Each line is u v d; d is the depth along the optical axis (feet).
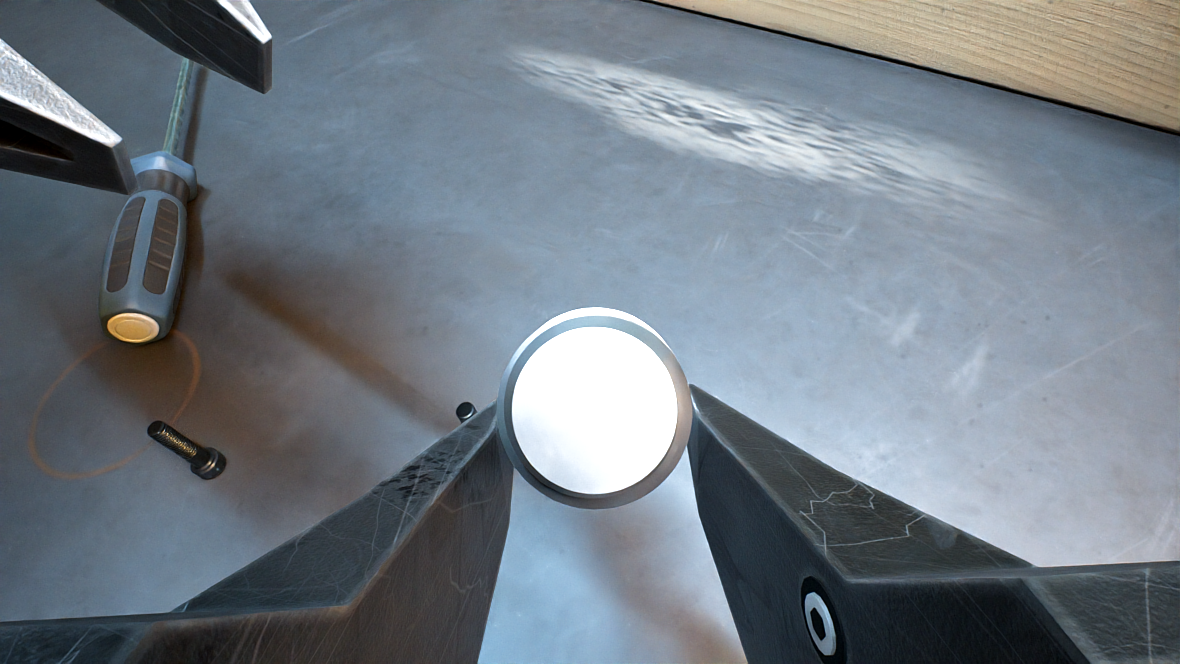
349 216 0.944
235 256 0.922
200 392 0.778
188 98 1.219
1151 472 0.581
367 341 0.794
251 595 0.183
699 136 0.956
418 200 0.946
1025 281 0.727
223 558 0.644
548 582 0.591
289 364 0.787
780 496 0.219
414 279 0.849
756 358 0.710
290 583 0.187
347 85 1.171
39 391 0.812
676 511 0.617
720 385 0.695
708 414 0.303
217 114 1.169
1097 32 0.810
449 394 0.731
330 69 1.215
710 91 1.021
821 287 0.758
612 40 1.151
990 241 0.768
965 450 0.617
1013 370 0.662
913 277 0.750
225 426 0.743
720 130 0.958
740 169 0.900
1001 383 0.655
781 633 0.225
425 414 0.719
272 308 0.849
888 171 0.862
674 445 0.200
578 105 1.042
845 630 0.175
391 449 0.697
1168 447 0.593
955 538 0.186
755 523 0.239
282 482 0.689
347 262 0.885
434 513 0.234
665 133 0.970
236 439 0.730
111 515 0.689
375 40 1.262
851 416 0.654
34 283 0.944
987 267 0.746
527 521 0.629
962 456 0.614
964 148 0.871
